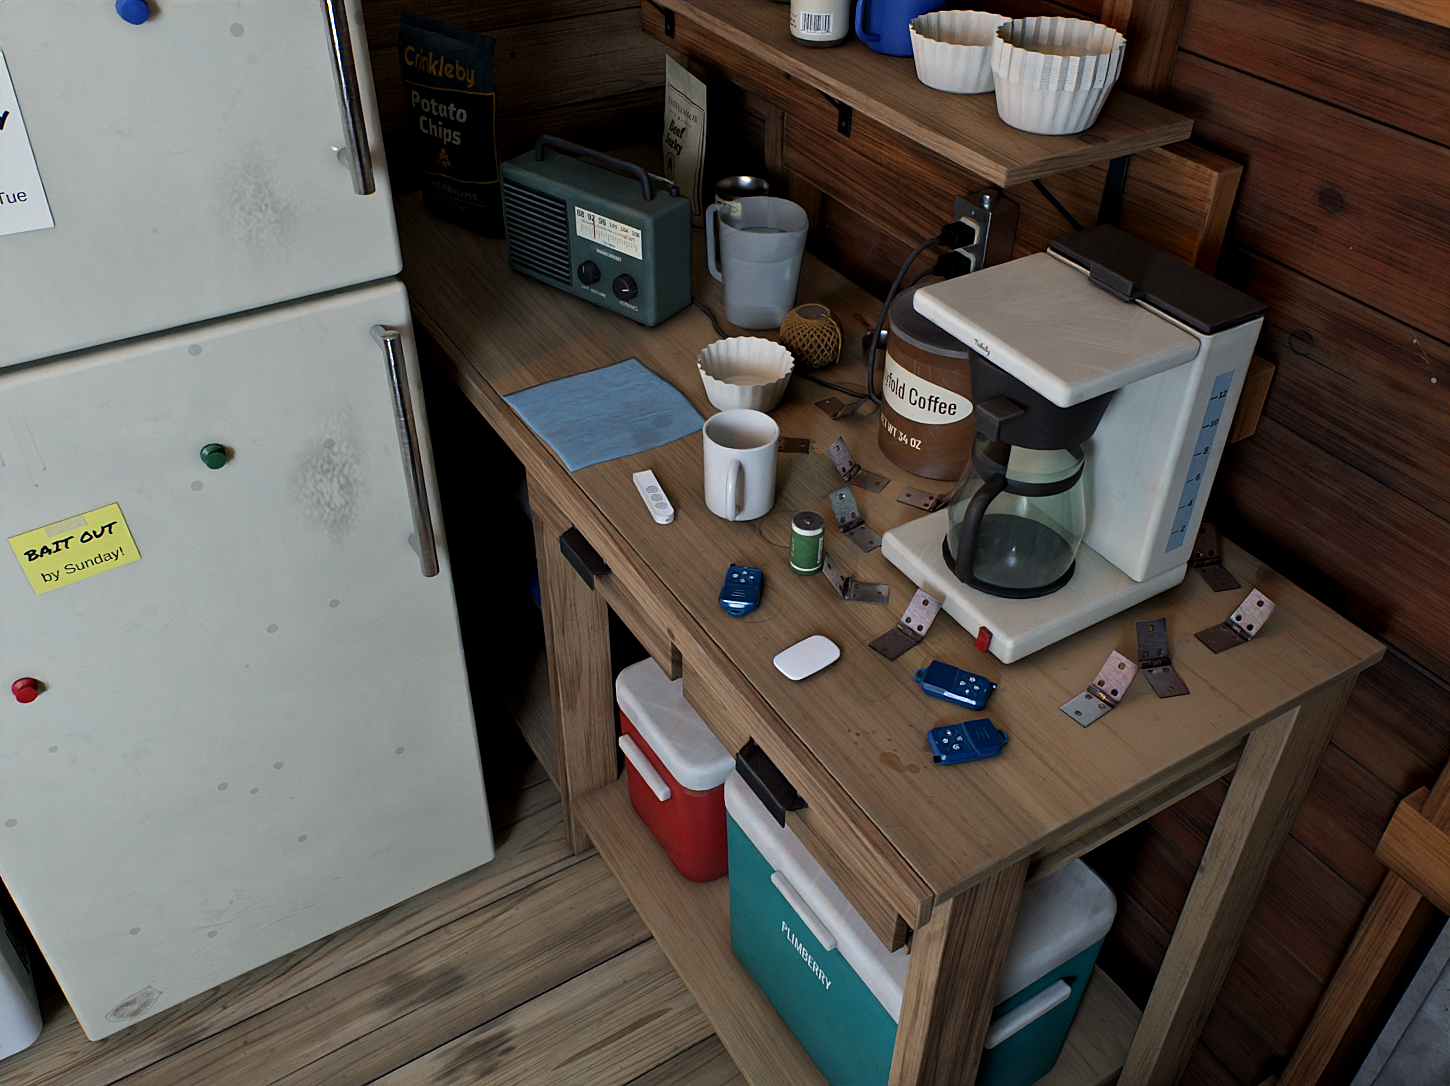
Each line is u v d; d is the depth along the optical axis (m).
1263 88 1.275
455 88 1.819
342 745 1.765
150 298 1.299
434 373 2.217
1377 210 1.213
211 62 1.211
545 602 1.810
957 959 1.131
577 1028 1.895
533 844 2.157
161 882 1.726
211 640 1.559
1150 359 1.059
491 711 2.395
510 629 2.368
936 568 1.270
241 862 1.783
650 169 2.144
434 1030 1.890
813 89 1.776
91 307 1.274
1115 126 1.231
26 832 1.568
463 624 2.377
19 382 1.277
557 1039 1.881
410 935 2.016
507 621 2.385
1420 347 1.219
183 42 1.190
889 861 1.039
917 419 1.420
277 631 1.604
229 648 1.579
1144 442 1.184
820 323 1.600
